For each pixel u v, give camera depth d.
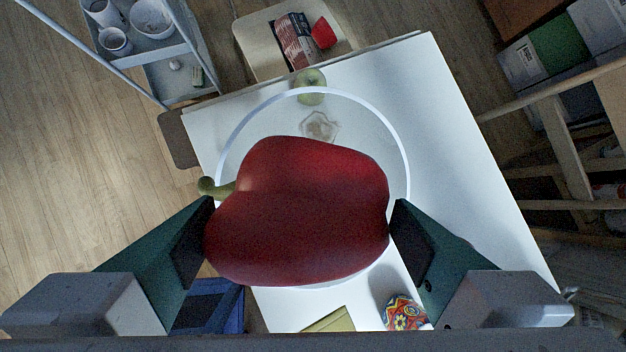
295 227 0.076
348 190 0.086
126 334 0.050
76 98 1.088
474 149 0.512
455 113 0.517
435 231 0.078
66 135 1.061
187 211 0.083
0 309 0.941
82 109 1.086
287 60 0.791
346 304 0.426
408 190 0.288
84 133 1.073
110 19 0.694
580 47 1.180
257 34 0.789
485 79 1.458
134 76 1.141
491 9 1.396
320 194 0.083
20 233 0.985
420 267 0.078
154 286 0.061
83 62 1.114
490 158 0.515
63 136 1.059
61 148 1.051
